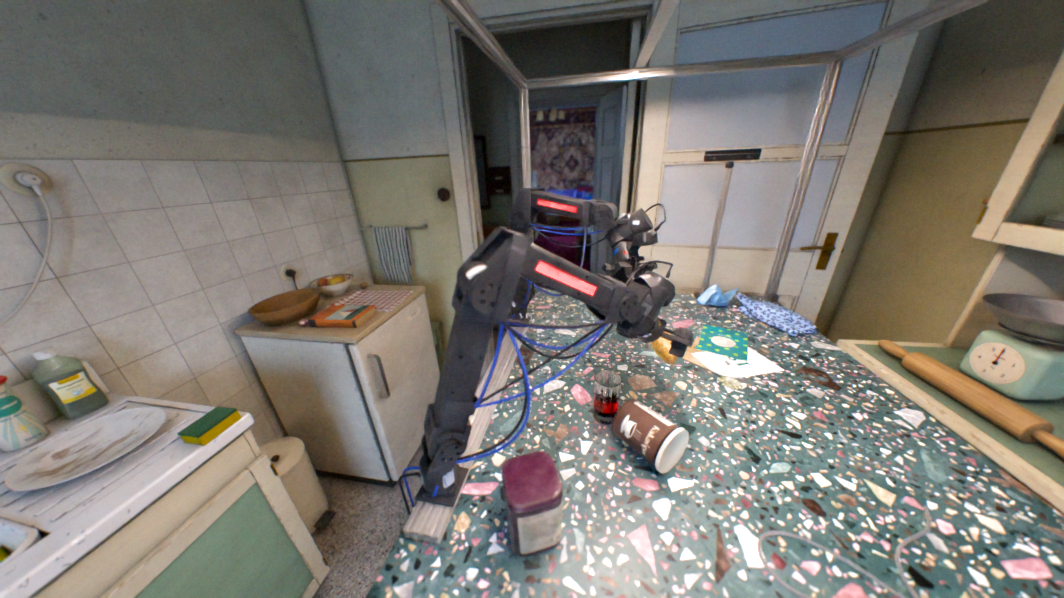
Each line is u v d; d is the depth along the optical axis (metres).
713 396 0.739
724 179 1.092
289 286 1.485
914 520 0.461
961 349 0.888
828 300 1.626
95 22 0.861
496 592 0.409
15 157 0.744
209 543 0.738
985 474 0.519
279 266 1.433
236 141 1.239
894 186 1.335
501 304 0.406
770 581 0.404
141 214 0.971
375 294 1.505
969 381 0.682
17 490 0.585
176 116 1.051
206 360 1.158
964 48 1.078
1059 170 0.699
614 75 1.053
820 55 0.924
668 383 0.791
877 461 0.556
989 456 0.591
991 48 1.000
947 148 1.131
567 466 0.582
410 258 1.926
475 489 0.548
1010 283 0.807
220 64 1.172
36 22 0.764
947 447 0.573
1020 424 0.583
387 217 1.891
